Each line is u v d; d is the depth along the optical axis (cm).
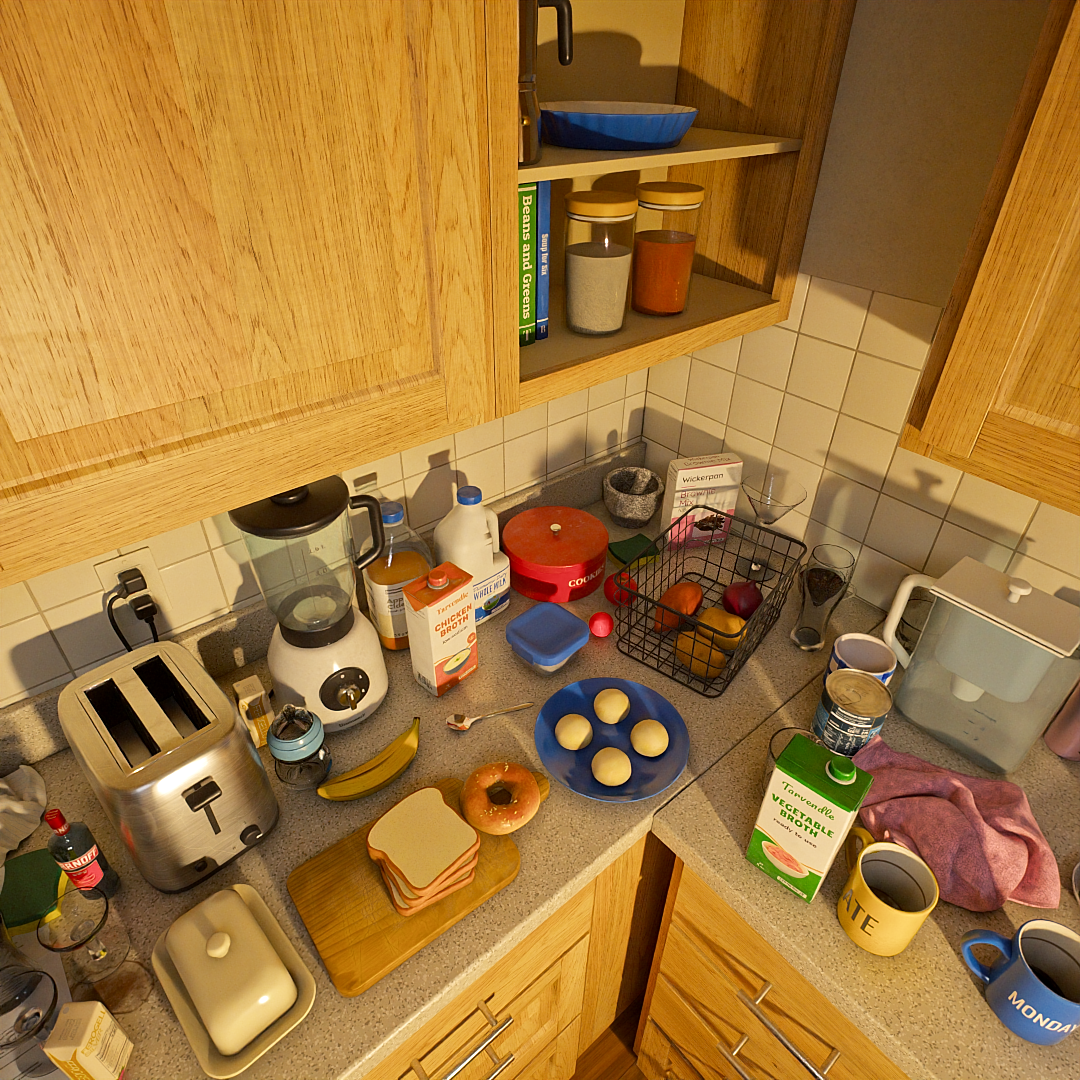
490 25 64.9
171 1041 71.7
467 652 110.6
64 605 93.5
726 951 95.1
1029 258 65.1
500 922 81.9
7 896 80.6
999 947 72.6
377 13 56.8
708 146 97.9
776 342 125.1
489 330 80.7
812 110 102.3
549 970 99.2
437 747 102.1
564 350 97.1
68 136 47.7
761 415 133.2
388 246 66.2
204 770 78.2
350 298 66.1
